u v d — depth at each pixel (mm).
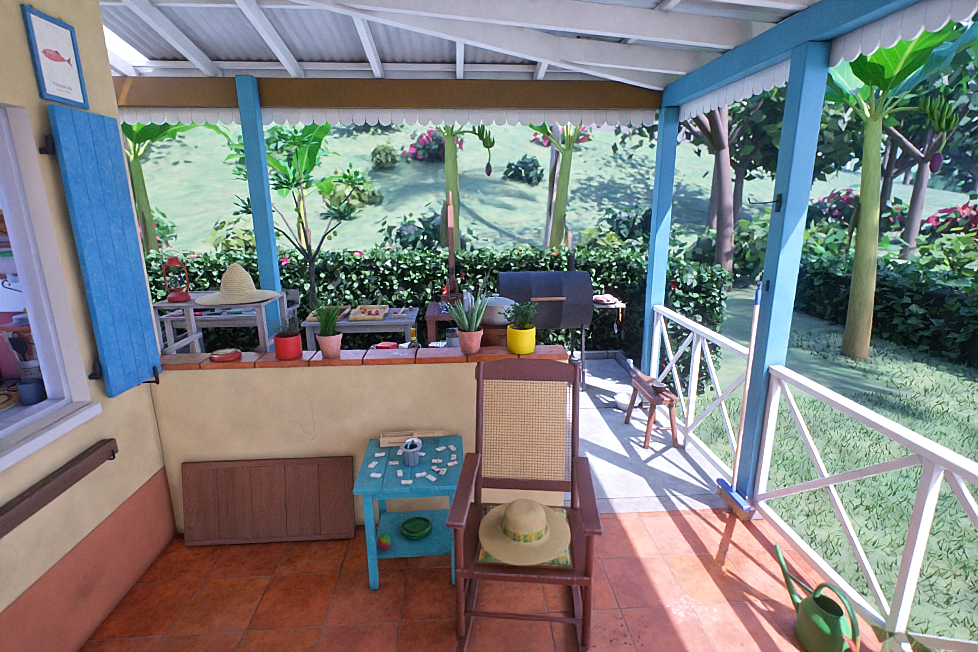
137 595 2367
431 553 2414
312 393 2664
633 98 3911
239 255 5417
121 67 3575
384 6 2712
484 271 5744
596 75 3626
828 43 2289
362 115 3890
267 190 3859
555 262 5899
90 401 2186
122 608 2291
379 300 5746
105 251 2184
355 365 2644
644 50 3416
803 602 2098
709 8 2892
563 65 3447
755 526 2839
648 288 4264
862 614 2091
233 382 2620
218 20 3204
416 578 2463
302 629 2172
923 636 1818
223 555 2633
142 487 2517
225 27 3283
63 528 2019
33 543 1877
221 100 3722
